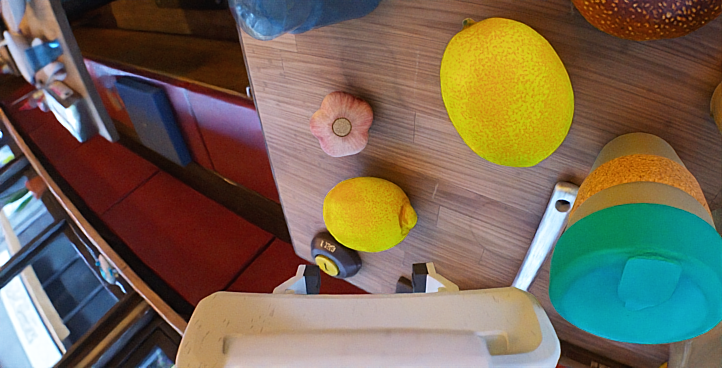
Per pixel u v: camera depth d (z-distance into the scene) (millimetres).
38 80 1150
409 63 261
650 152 160
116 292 1080
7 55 1534
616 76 180
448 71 184
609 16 143
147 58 1321
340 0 258
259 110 404
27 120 1925
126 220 1171
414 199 351
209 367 146
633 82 176
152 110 1148
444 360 70
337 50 290
